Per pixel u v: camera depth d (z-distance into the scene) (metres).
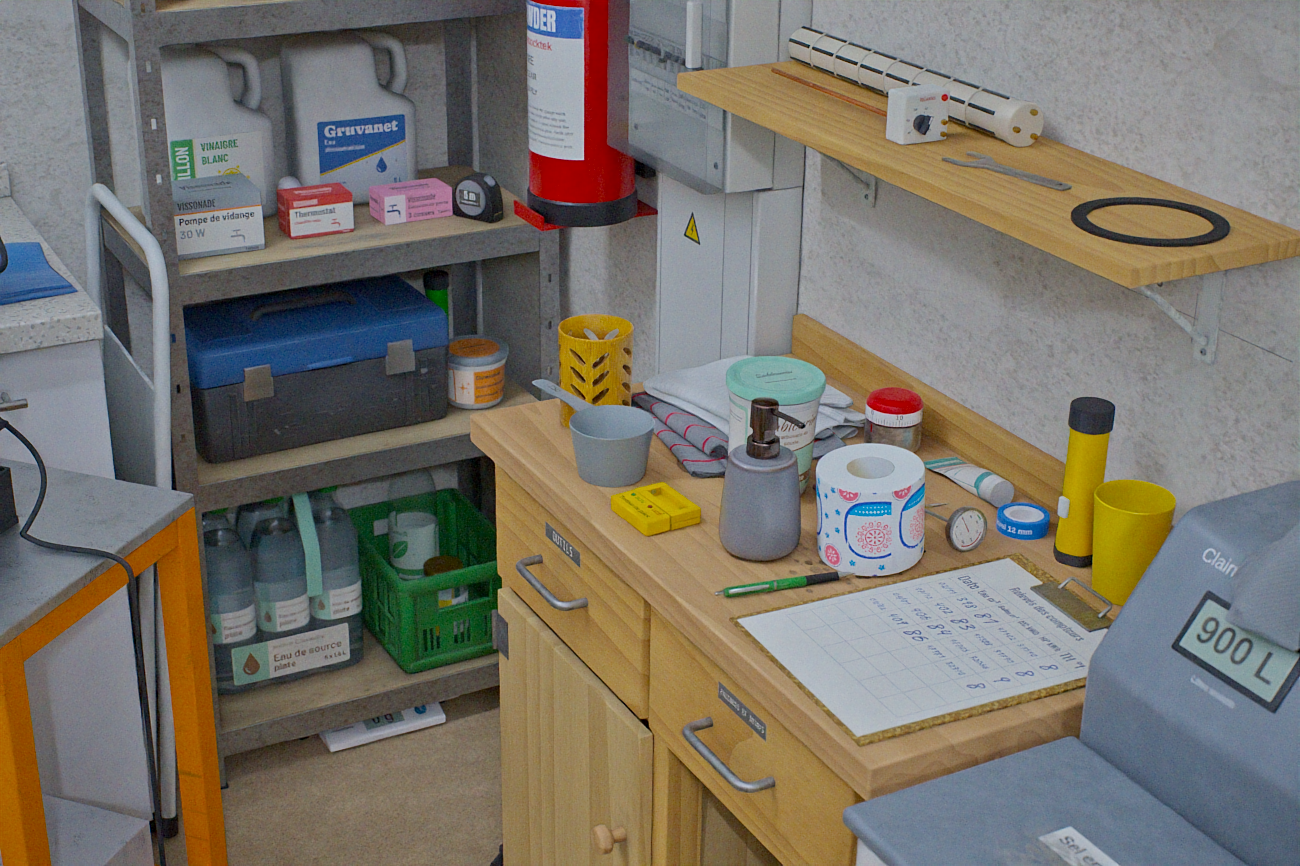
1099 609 1.757
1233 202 1.667
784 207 2.277
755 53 2.179
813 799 1.632
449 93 3.080
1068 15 1.812
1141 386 1.817
